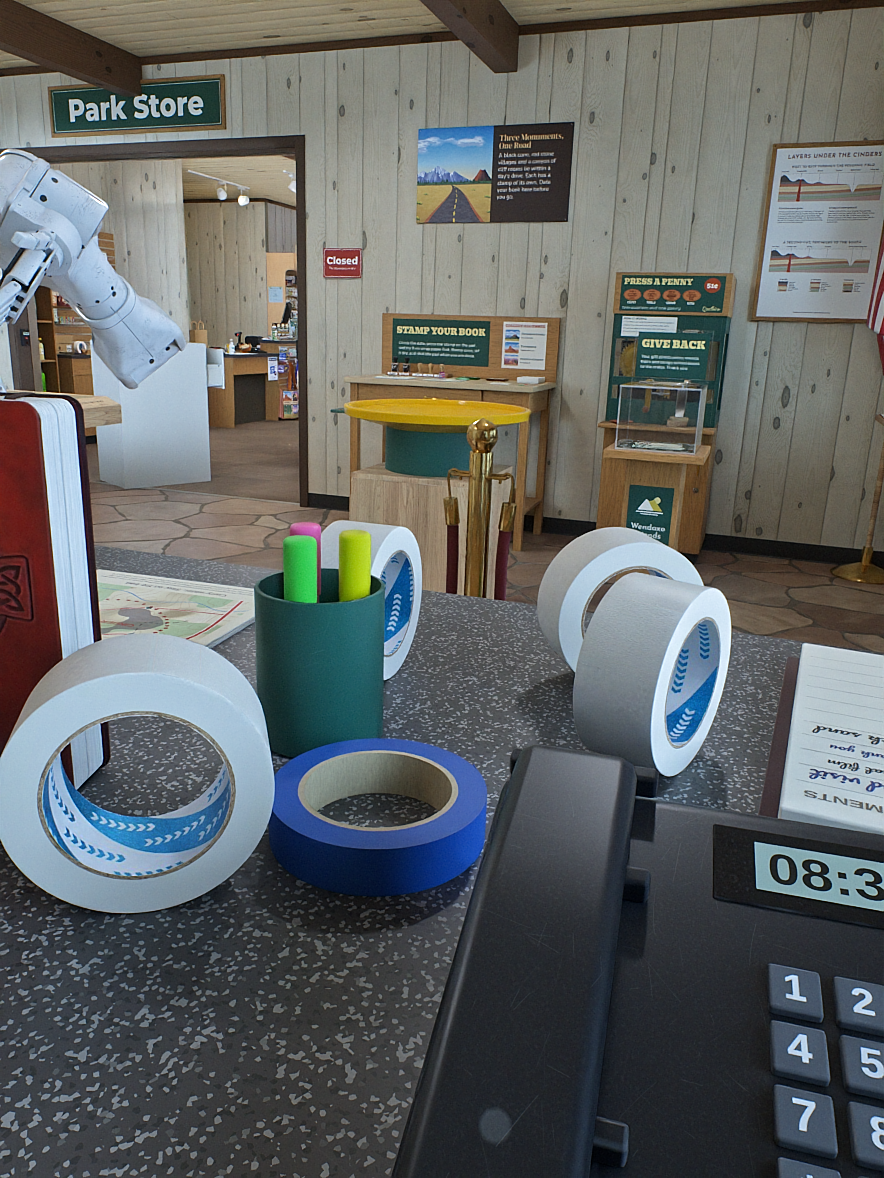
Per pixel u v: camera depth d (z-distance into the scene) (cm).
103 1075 30.4
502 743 55.9
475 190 497.1
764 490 485.3
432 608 82.5
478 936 25.8
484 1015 23.9
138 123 558.5
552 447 520.2
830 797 46.6
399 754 48.7
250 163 898.7
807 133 436.3
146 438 629.6
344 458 569.1
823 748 52.2
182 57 537.2
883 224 433.1
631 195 471.0
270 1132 28.5
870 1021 26.7
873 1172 23.5
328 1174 27.1
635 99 458.8
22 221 103.4
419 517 328.7
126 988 34.4
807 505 479.6
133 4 456.3
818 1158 23.8
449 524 189.0
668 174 462.3
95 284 121.9
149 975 35.1
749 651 73.9
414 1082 30.5
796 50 429.2
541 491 522.5
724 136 449.0
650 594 50.1
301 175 529.7
